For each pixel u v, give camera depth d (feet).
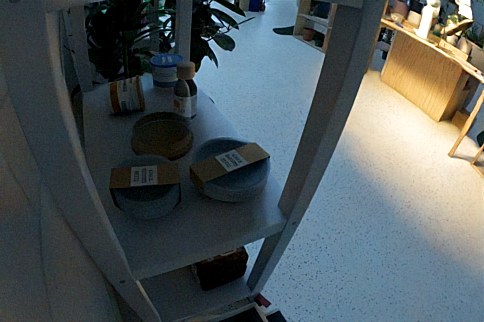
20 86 0.498
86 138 2.063
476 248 3.541
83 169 0.771
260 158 1.780
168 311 2.385
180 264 1.469
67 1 0.439
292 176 1.520
